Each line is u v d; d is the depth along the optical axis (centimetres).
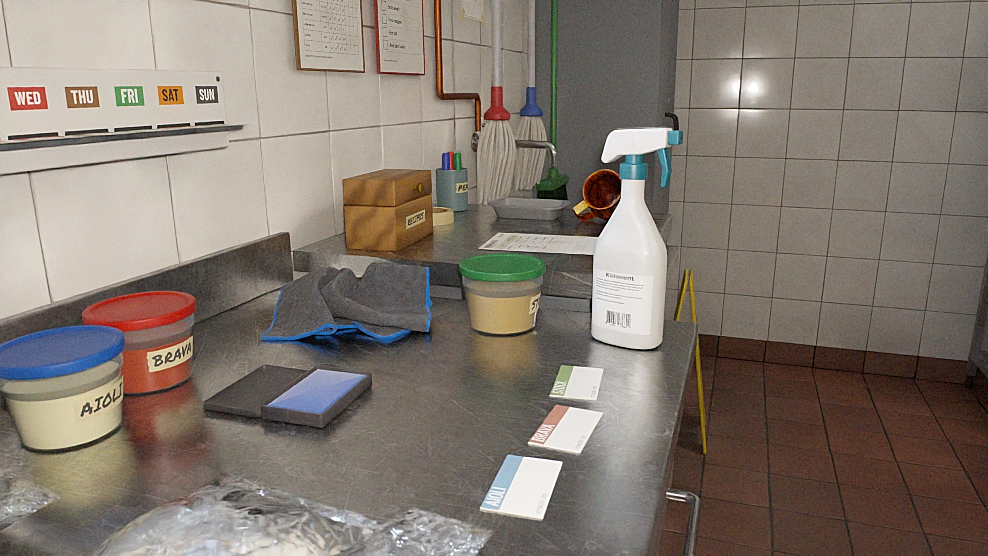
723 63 281.8
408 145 160.0
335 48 125.4
